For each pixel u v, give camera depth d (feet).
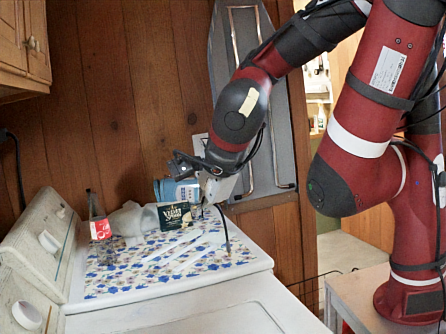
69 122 4.788
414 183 2.213
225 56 5.062
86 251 3.777
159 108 5.116
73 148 4.864
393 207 2.422
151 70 4.991
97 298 2.778
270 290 2.634
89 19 4.612
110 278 3.102
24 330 1.869
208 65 5.062
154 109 5.099
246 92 2.128
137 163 5.159
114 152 5.040
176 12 4.940
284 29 2.198
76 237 4.101
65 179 4.899
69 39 4.584
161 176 5.289
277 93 5.376
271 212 5.892
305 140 5.782
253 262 3.118
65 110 4.744
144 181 5.230
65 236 3.742
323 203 2.121
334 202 2.070
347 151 1.852
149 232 4.124
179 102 5.182
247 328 2.198
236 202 5.481
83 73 4.729
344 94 1.777
